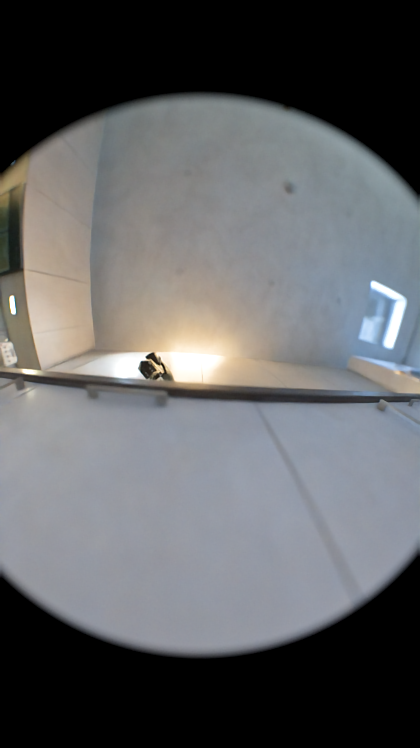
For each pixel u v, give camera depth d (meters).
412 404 0.331
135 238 1.329
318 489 0.141
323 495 0.132
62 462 0.148
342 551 0.075
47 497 0.104
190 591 0.063
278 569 0.074
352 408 0.326
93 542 0.083
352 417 0.286
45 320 0.855
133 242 1.346
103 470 0.153
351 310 1.600
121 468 0.161
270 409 0.316
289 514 0.118
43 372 0.343
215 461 0.188
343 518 0.103
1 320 0.701
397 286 1.386
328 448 0.203
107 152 0.846
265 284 1.541
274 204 1.163
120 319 1.684
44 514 0.089
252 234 1.323
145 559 0.081
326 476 0.156
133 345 1.813
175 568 0.077
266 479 0.162
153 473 0.163
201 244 1.380
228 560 0.084
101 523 0.100
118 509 0.116
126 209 1.183
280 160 0.917
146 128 0.749
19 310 0.712
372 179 0.822
